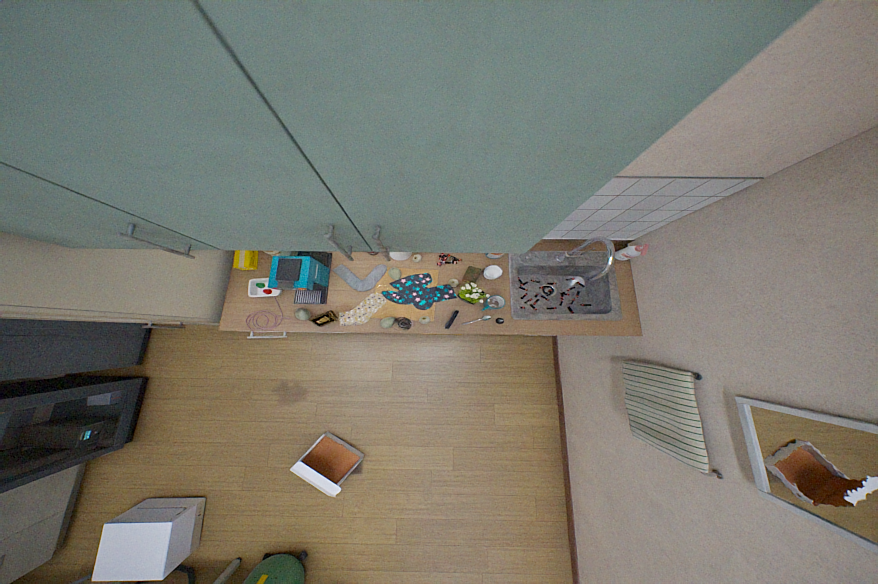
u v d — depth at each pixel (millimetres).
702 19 180
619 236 1228
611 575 1372
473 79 224
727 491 850
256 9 178
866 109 539
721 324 878
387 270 1277
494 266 1201
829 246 643
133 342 1947
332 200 434
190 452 1900
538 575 1718
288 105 253
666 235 1092
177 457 1893
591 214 1008
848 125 580
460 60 209
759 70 463
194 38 196
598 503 1489
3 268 635
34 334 1462
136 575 1520
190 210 478
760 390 771
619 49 199
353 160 332
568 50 201
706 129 596
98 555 1544
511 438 1911
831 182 642
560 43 196
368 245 665
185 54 207
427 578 1717
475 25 185
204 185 395
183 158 333
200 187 400
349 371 2027
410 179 372
